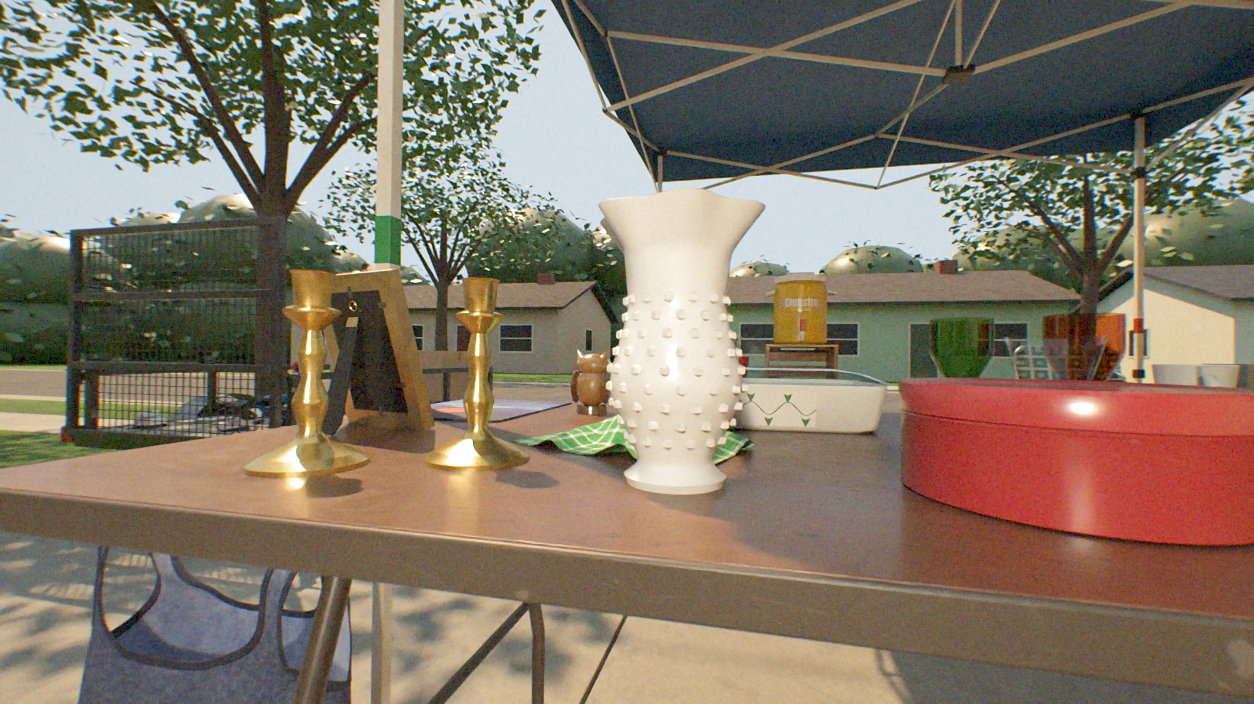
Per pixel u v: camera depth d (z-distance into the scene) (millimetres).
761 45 2864
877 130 3452
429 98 6961
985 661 213
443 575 271
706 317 357
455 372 3497
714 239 359
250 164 6298
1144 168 3052
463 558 268
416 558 275
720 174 3720
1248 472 269
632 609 247
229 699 724
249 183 6575
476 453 434
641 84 2935
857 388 640
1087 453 281
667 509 322
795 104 3288
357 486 368
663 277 359
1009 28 2679
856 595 224
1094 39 2692
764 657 1454
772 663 1426
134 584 1858
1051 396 289
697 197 334
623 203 354
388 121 974
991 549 261
